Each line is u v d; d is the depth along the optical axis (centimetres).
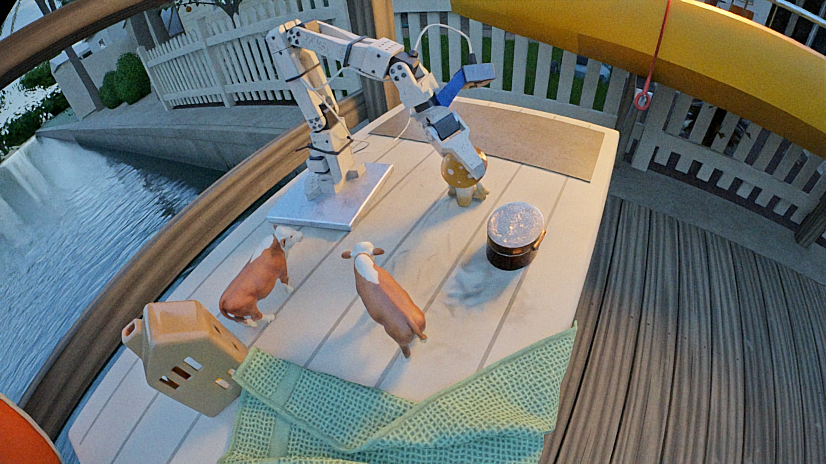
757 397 81.7
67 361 31.8
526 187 49.8
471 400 28.8
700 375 87.7
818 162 103.1
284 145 65.7
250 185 61.5
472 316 35.4
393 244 42.1
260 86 219.2
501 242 36.1
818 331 95.1
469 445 26.9
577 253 41.1
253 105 243.9
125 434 25.0
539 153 56.0
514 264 38.2
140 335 19.4
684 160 145.3
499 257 37.6
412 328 26.7
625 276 111.7
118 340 41.5
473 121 64.5
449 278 38.6
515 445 26.7
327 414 28.1
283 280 35.1
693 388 85.3
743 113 67.7
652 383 87.2
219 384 26.2
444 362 32.1
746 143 120.2
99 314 36.9
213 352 23.8
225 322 34.7
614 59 77.0
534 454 26.3
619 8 59.7
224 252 42.2
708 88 65.4
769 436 73.6
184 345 21.0
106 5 16.3
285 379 29.9
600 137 61.6
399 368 31.7
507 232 37.1
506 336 33.9
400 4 136.0
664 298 105.8
